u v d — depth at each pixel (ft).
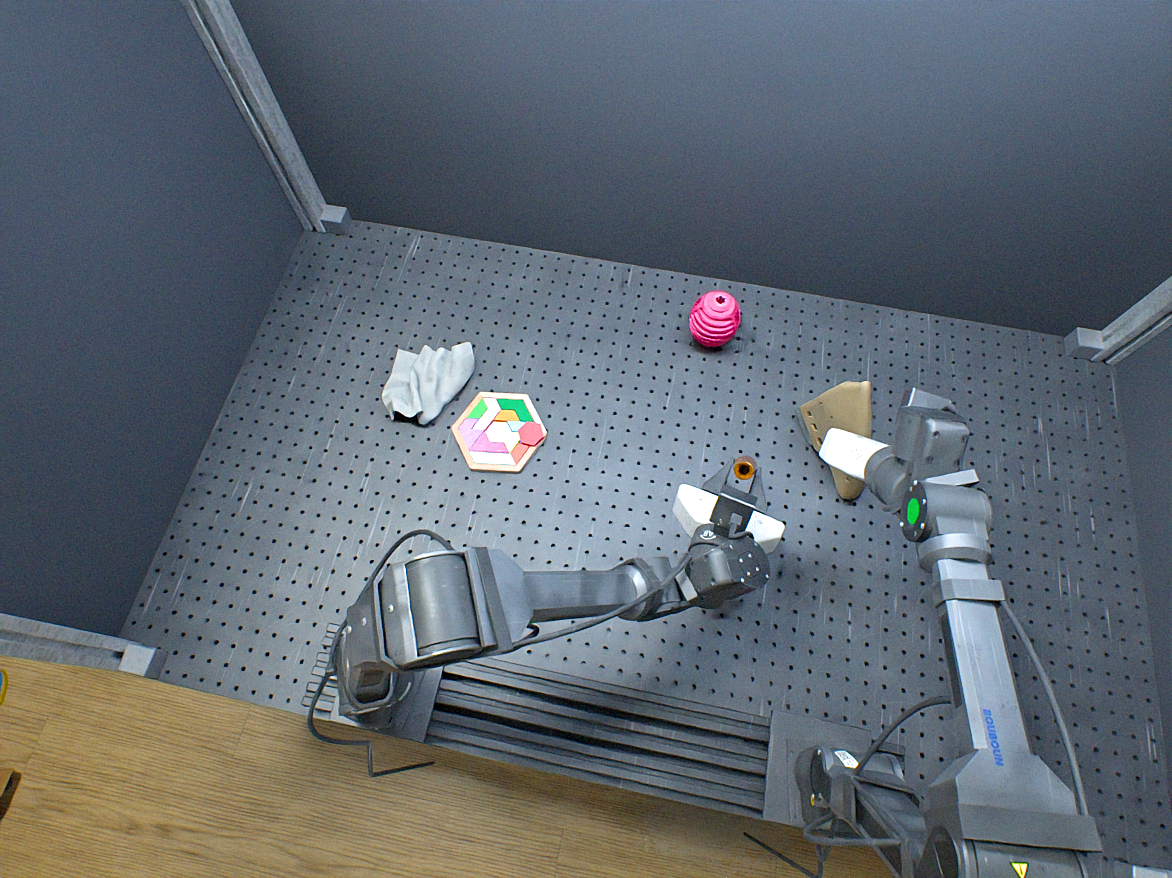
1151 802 2.844
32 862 4.777
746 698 3.024
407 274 3.970
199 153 3.091
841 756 2.398
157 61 2.748
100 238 2.635
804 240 3.523
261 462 3.492
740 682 3.052
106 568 2.986
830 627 3.148
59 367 2.557
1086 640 3.117
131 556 3.131
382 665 1.810
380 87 3.177
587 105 3.037
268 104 3.345
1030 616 3.163
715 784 2.812
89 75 2.449
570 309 3.866
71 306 2.561
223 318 3.489
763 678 3.058
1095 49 2.371
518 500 3.405
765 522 2.761
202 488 3.435
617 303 3.882
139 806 4.925
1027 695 3.022
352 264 4.001
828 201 3.254
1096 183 2.857
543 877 4.744
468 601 1.842
